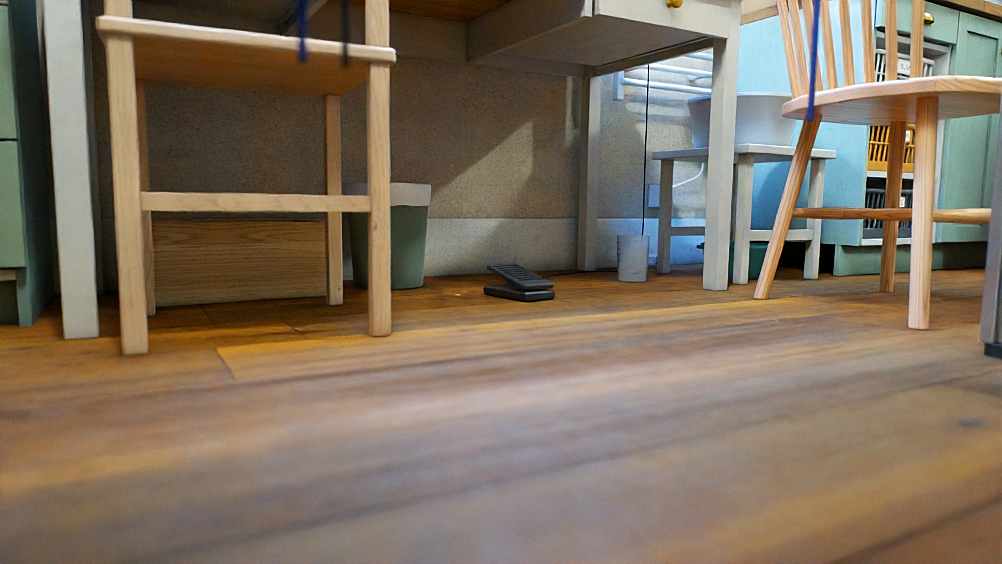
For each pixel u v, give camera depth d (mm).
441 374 848
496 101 2064
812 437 632
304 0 521
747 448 601
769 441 619
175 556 407
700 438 625
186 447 587
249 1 1434
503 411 700
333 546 421
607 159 2298
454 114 1999
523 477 531
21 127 1126
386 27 1032
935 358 972
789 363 930
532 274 1557
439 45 1889
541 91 2140
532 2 1622
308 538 431
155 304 1353
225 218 1713
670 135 2428
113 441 599
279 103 1750
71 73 994
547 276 2000
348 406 710
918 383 832
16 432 620
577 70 2128
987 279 983
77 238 1019
